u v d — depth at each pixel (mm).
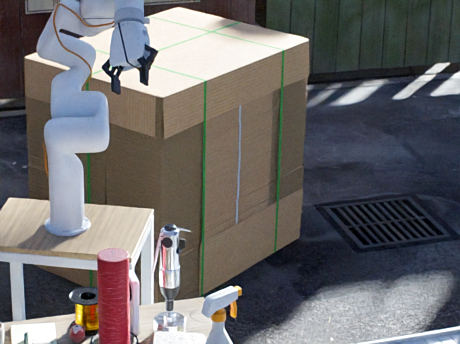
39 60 4573
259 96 4702
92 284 4739
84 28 3465
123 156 4438
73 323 2969
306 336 4484
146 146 4353
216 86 4470
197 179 4532
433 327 4557
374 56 6922
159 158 4332
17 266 3727
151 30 4939
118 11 3170
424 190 5681
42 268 4895
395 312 4654
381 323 4578
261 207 4915
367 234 5281
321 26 6754
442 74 7192
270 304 4692
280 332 4506
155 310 3119
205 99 4436
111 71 3156
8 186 5610
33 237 3442
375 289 4815
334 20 6764
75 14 3415
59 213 3448
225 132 4589
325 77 7080
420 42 6978
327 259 5037
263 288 4804
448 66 7330
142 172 4403
